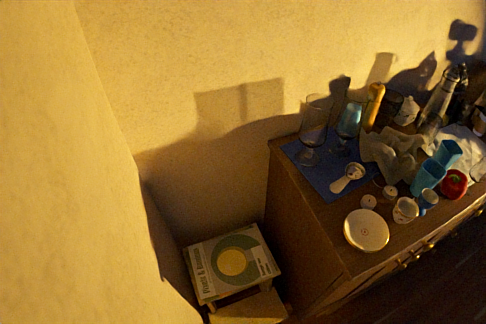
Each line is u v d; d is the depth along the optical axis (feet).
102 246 0.924
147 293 1.301
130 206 1.583
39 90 0.685
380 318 3.709
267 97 2.193
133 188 1.826
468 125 2.757
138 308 1.067
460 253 4.347
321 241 2.034
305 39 1.888
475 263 4.154
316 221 1.941
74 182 0.835
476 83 2.719
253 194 3.216
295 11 1.684
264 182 3.112
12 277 0.377
